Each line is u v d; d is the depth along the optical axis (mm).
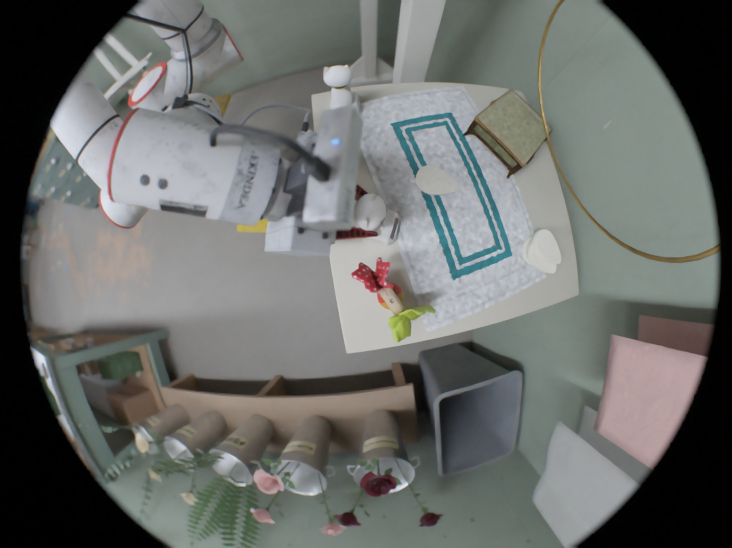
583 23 127
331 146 147
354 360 1078
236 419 791
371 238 328
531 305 351
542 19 205
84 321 1079
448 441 742
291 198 195
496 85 480
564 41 196
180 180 124
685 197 98
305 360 1078
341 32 868
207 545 202
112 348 610
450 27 538
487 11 332
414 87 365
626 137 180
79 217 1117
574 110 271
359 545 320
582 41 158
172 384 869
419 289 348
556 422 412
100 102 90
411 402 795
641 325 178
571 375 389
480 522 327
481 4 332
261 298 1089
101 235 1107
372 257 354
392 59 1138
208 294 1090
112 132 120
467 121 358
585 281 356
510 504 351
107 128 112
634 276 224
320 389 1073
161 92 255
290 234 195
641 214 194
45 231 1123
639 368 127
